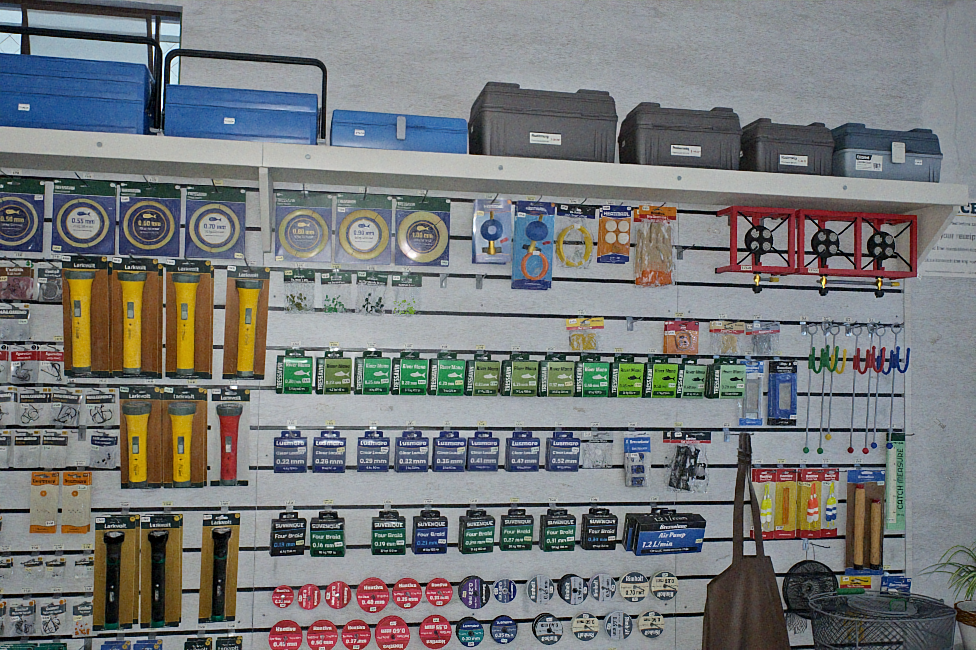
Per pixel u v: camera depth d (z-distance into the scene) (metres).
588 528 2.600
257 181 2.553
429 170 2.341
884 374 2.805
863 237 2.894
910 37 2.980
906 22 2.980
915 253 2.794
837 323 2.878
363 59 2.644
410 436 2.574
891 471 2.852
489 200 2.599
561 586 2.621
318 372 2.502
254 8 2.593
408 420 2.601
